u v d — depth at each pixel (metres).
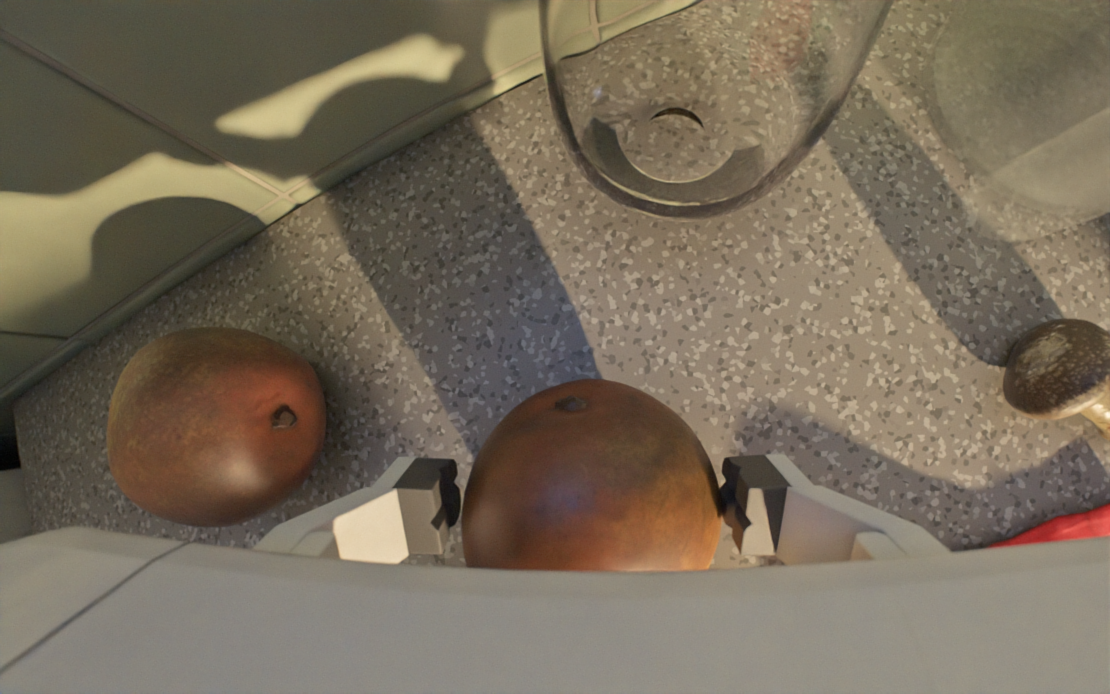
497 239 0.158
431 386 0.154
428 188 0.165
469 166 0.164
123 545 0.052
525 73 0.162
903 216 0.136
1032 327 0.125
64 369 0.188
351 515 0.076
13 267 0.126
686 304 0.144
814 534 0.075
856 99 0.144
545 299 0.152
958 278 0.131
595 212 0.153
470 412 0.151
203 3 0.089
